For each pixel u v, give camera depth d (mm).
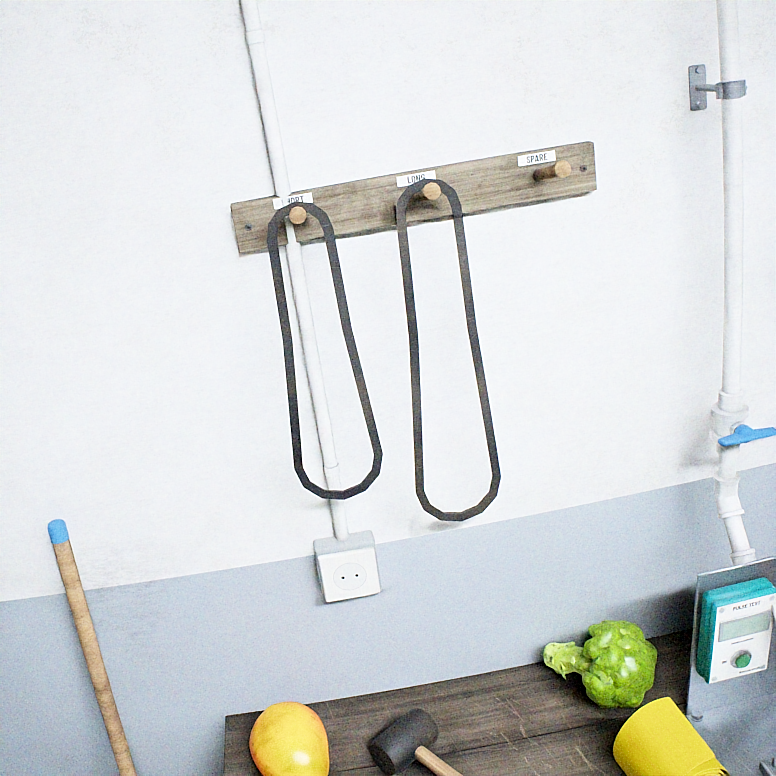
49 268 1028
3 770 1333
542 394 1098
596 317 1061
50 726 1295
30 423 1102
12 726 1296
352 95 960
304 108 965
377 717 1218
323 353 1073
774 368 1091
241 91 957
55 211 1003
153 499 1145
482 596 1213
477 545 1181
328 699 1279
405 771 1105
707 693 1060
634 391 1099
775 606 959
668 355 1081
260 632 1229
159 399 1092
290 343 991
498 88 958
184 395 1090
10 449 1115
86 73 946
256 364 1077
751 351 1081
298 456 1044
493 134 977
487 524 1168
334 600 1158
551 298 1051
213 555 1178
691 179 997
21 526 1158
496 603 1219
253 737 1118
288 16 927
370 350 1072
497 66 949
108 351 1067
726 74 869
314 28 933
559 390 1096
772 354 1083
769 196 1005
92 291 1039
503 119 971
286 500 1148
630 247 1028
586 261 1034
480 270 1037
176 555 1178
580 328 1066
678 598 1227
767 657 996
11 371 1075
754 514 1176
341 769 1132
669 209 1011
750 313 1062
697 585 993
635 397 1102
